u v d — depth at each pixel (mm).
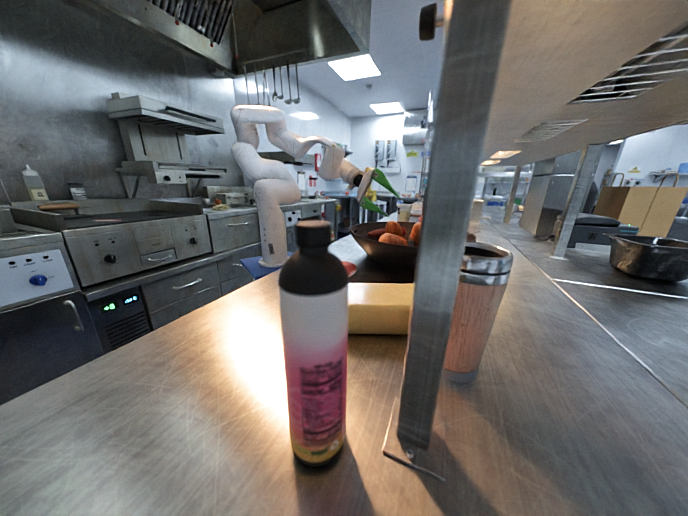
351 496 183
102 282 1224
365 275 619
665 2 173
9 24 1296
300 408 181
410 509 177
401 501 181
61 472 195
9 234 958
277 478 193
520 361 328
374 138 5346
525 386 288
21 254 918
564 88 321
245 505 177
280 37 2218
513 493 188
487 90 126
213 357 321
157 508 175
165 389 271
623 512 180
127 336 1327
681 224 2090
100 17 1595
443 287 164
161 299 1441
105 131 1686
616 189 1147
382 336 374
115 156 1752
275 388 276
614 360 336
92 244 1124
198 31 2002
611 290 567
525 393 278
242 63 2351
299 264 153
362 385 282
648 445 227
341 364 180
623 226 859
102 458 205
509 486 192
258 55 2352
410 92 3862
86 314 1109
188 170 1765
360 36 1768
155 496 181
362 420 241
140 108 1443
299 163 2775
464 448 218
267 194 779
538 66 264
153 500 179
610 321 434
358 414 247
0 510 174
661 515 179
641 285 601
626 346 367
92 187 1664
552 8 179
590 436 233
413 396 200
